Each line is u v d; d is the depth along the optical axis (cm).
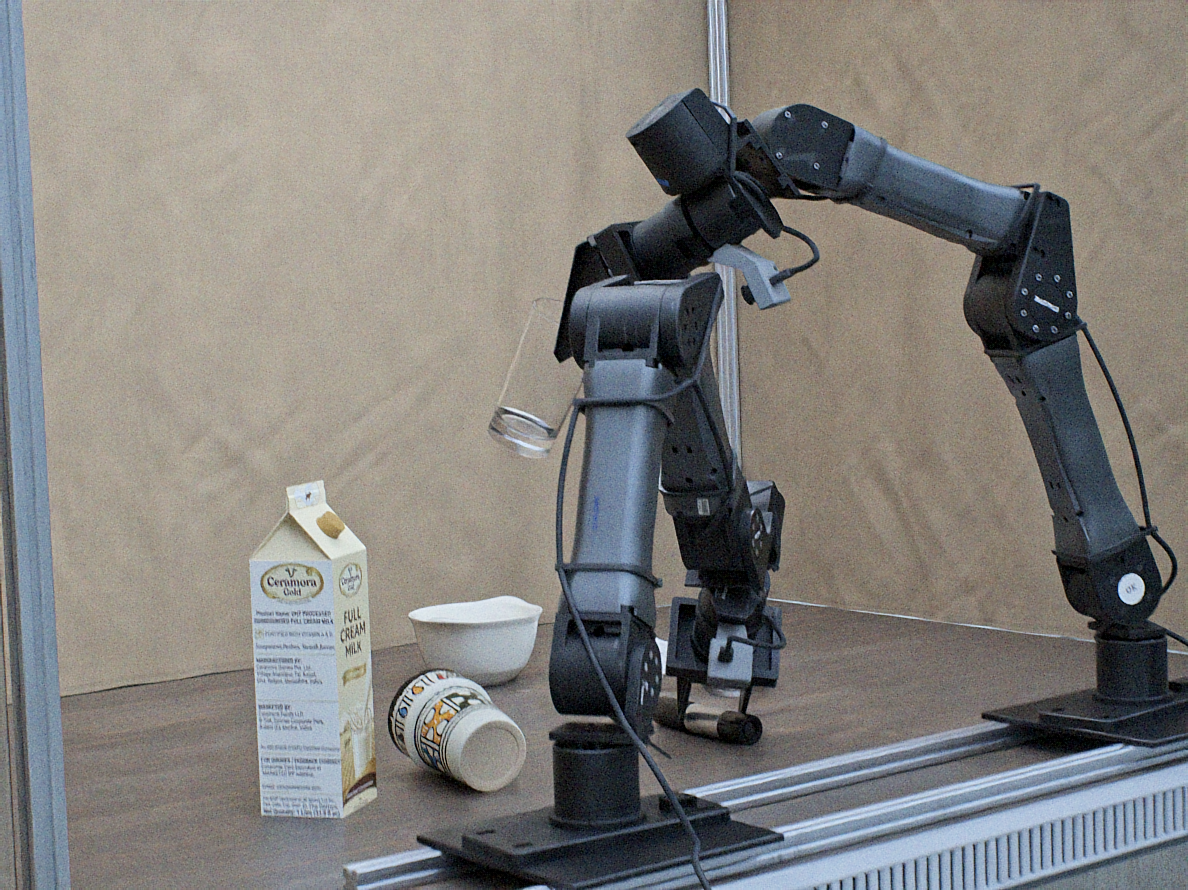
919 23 253.3
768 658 189.0
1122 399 233.9
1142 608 182.8
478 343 259.7
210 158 236.9
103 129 229.1
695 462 169.0
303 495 170.0
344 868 145.7
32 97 223.9
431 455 256.5
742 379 283.0
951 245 251.8
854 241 264.7
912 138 255.8
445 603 258.5
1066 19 236.4
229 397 239.1
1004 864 158.4
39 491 113.7
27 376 113.4
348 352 248.3
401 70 251.5
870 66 260.5
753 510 174.4
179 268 234.7
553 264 266.5
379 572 251.7
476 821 165.6
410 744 179.9
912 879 152.3
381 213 250.2
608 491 152.2
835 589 271.8
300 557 167.6
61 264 226.1
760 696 213.2
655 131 165.5
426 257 254.9
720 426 169.5
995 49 244.3
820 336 271.1
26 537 113.4
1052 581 243.9
